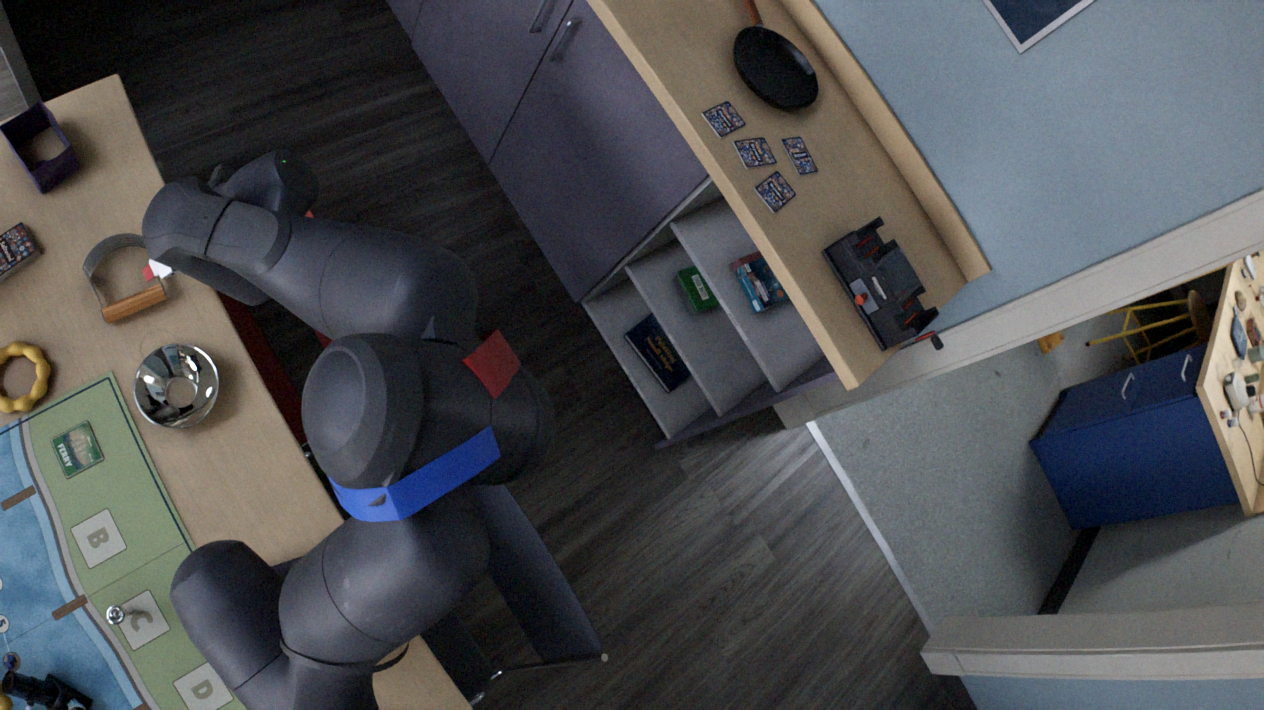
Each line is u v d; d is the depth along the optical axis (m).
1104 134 1.156
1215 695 1.420
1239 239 1.016
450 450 0.465
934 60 1.362
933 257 1.508
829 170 1.427
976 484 2.688
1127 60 1.051
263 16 1.904
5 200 0.840
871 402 2.534
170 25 1.757
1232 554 2.084
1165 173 1.094
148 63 1.700
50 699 0.678
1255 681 1.307
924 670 2.300
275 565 0.895
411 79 2.074
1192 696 1.484
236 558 0.577
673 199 1.462
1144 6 0.977
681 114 1.286
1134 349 3.770
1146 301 4.076
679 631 1.942
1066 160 1.244
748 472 2.201
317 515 0.950
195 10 1.805
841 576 2.249
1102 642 1.709
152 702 0.769
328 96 1.932
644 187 1.513
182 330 0.930
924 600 2.387
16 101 1.490
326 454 0.429
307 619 0.492
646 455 2.060
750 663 2.010
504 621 1.740
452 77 1.898
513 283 2.031
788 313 1.631
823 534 2.264
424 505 0.456
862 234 1.312
